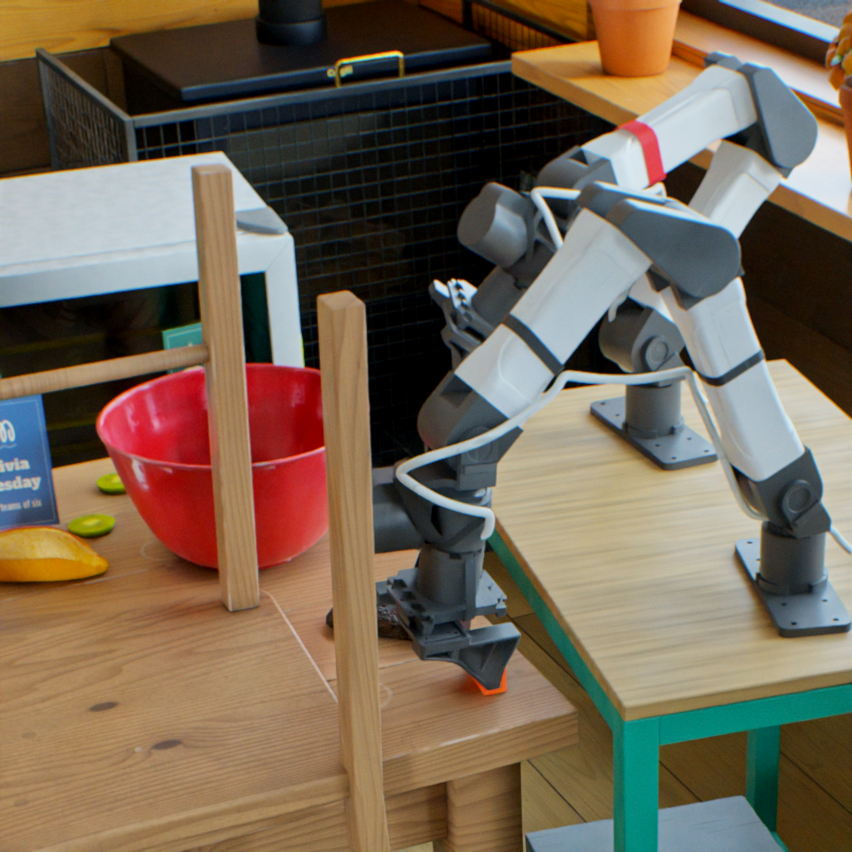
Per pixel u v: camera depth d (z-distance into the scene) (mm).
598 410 2534
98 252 2933
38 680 2077
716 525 2280
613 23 3630
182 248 2929
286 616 2232
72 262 2897
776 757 2928
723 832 2778
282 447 2436
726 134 2330
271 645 2118
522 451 2466
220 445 2098
